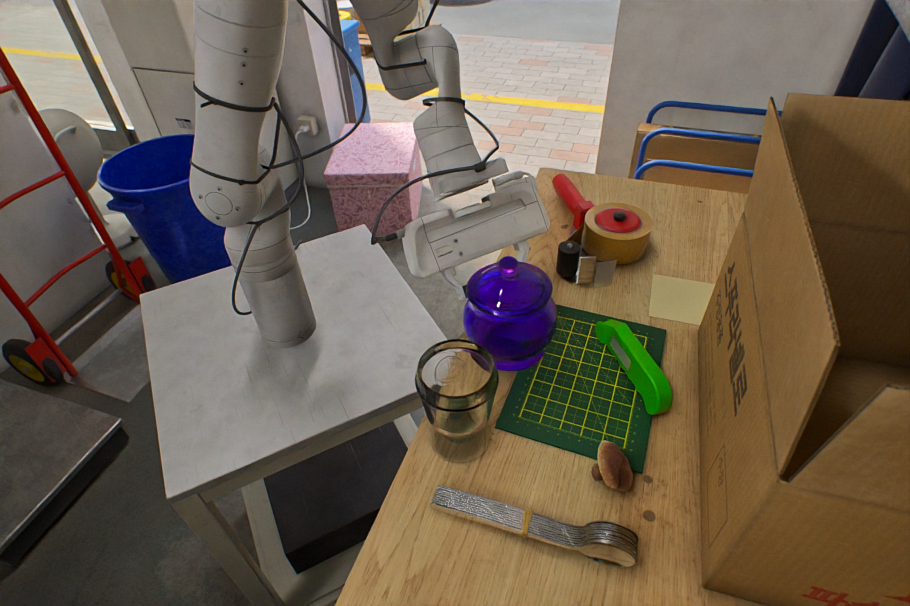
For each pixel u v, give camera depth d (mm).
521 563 549
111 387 1803
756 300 517
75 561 1389
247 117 615
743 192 1710
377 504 1131
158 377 854
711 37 1729
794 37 1657
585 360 738
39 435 1547
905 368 705
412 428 1386
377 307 953
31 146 1817
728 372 570
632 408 678
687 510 582
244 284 807
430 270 702
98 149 2270
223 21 539
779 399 403
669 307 811
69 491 1475
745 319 540
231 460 739
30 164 1825
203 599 1310
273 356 877
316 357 872
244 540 1412
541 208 734
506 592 529
